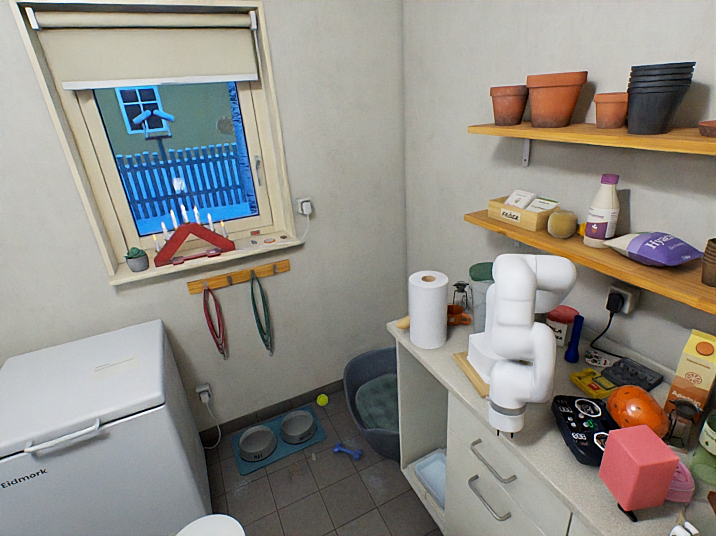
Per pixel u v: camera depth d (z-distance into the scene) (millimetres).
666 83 781
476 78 1472
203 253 1761
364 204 2048
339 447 1998
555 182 1267
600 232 1021
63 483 1223
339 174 1929
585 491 813
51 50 1352
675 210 974
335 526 1662
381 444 1904
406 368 1553
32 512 1212
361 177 1987
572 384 1098
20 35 1274
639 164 1025
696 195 927
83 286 1605
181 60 1524
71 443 1191
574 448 860
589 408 963
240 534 1236
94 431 1210
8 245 1449
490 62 1394
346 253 2103
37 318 1572
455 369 1187
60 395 1276
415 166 1986
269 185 1926
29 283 1519
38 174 1417
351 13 1697
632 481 685
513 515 1024
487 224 1290
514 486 990
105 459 1257
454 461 1252
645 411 838
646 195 1027
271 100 1678
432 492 1580
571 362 1180
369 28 1752
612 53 1021
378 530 1635
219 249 1792
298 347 2176
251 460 1974
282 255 1944
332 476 1879
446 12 1534
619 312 1172
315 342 2215
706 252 816
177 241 1680
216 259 1734
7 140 1348
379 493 1785
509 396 817
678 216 971
